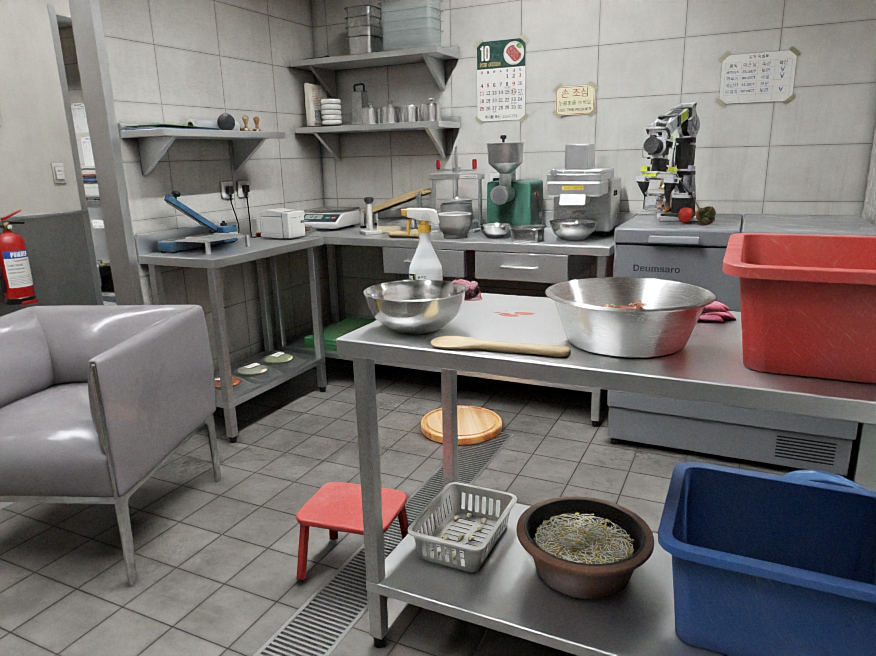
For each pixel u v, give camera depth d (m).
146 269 2.896
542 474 2.562
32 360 2.241
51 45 3.730
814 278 1.040
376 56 3.370
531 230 2.892
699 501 1.644
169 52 2.902
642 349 1.237
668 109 3.088
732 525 1.618
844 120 2.799
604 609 1.509
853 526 1.501
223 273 3.329
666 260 2.510
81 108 6.671
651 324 1.205
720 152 3.037
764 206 3.013
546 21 3.229
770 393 1.078
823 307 1.074
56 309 2.413
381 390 3.529
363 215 3.690
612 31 3.110
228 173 3.297
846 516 1.504
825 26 2.747
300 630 1.745
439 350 1.340
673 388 1.147
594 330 1.251
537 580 1.617
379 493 1.578
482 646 1.674
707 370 1.177
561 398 3.349
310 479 2.569
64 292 3.938
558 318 1.573
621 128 3.200
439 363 1.344
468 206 3.403
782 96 2.872
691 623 1.371
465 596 1.565
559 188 2.936
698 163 3.089
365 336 1.458
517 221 3.259
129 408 1.902
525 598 1.553
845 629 1.228
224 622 1.785
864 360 1.077
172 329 2.165
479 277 3.020
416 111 3.414
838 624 1.231
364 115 3.519
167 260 2.772
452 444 1.981
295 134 3.749
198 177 3.120
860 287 1.040
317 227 3.631
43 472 1.858
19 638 1.744
